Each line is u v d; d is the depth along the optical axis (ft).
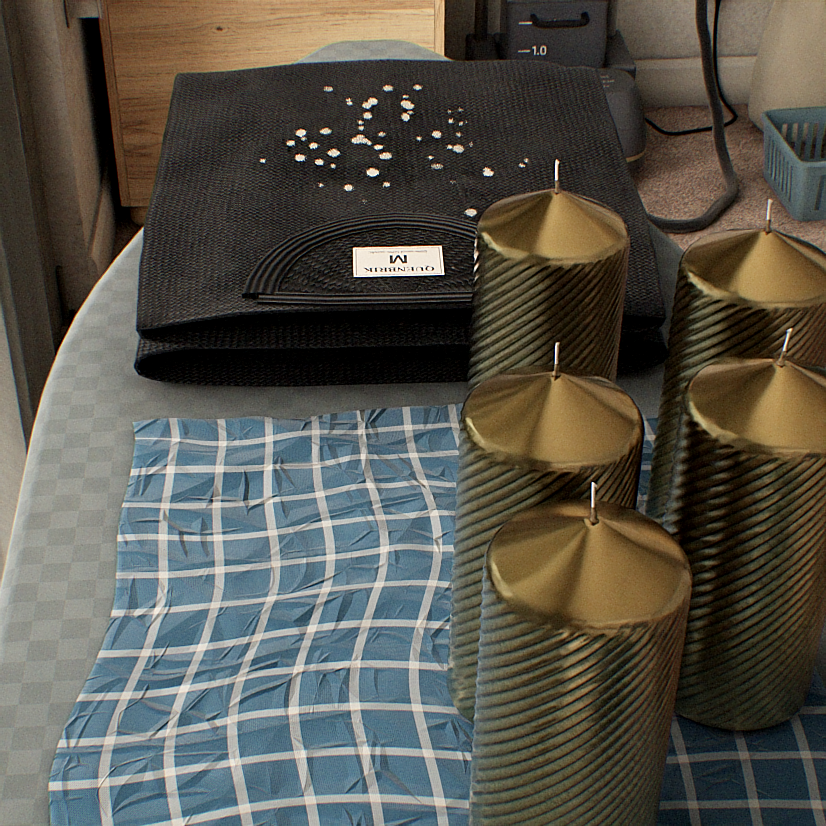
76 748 2.075
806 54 9.730
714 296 2.134
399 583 2.330
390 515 2.461
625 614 1.616
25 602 2.310
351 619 2.270
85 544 2.415
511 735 1.729
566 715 1.673
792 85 9.825
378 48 3.952
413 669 2.193
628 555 1.650
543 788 1.742
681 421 1.933
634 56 10.379
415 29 8.611
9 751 2.078
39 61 7.711
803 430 1.848
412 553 2.382
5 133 3.697
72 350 2.850
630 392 2.737
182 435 2.625
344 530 2.428
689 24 10.282
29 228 3.915
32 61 7.709
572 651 1.623
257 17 8.507
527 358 2.291
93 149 8.759
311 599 2.297
